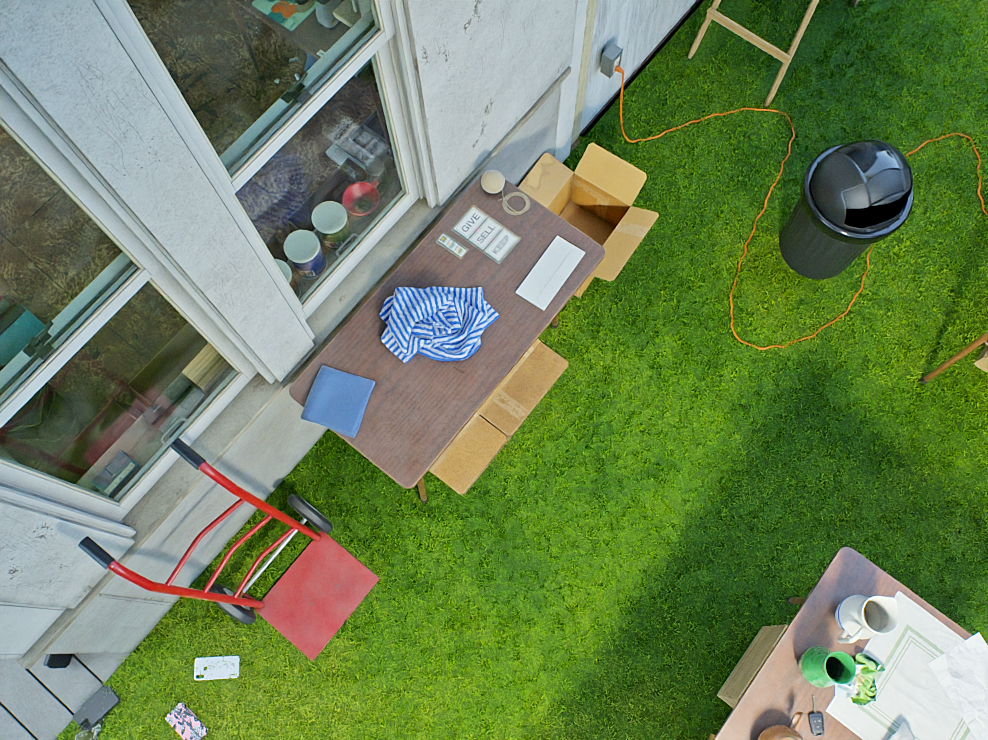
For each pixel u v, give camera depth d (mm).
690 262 3548
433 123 2416
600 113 3788
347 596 3131
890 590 2421
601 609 3115
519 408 3337
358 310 2853
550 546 3179
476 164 2865
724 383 3378
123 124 1458
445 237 2765
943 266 3539
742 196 3627
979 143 3708
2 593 2070
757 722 2315
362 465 3277
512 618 3103
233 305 2128
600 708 3006
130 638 2985
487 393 2604
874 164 2936
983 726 2309
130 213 1638
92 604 2564
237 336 2281
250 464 2906
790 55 3545
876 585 2426
